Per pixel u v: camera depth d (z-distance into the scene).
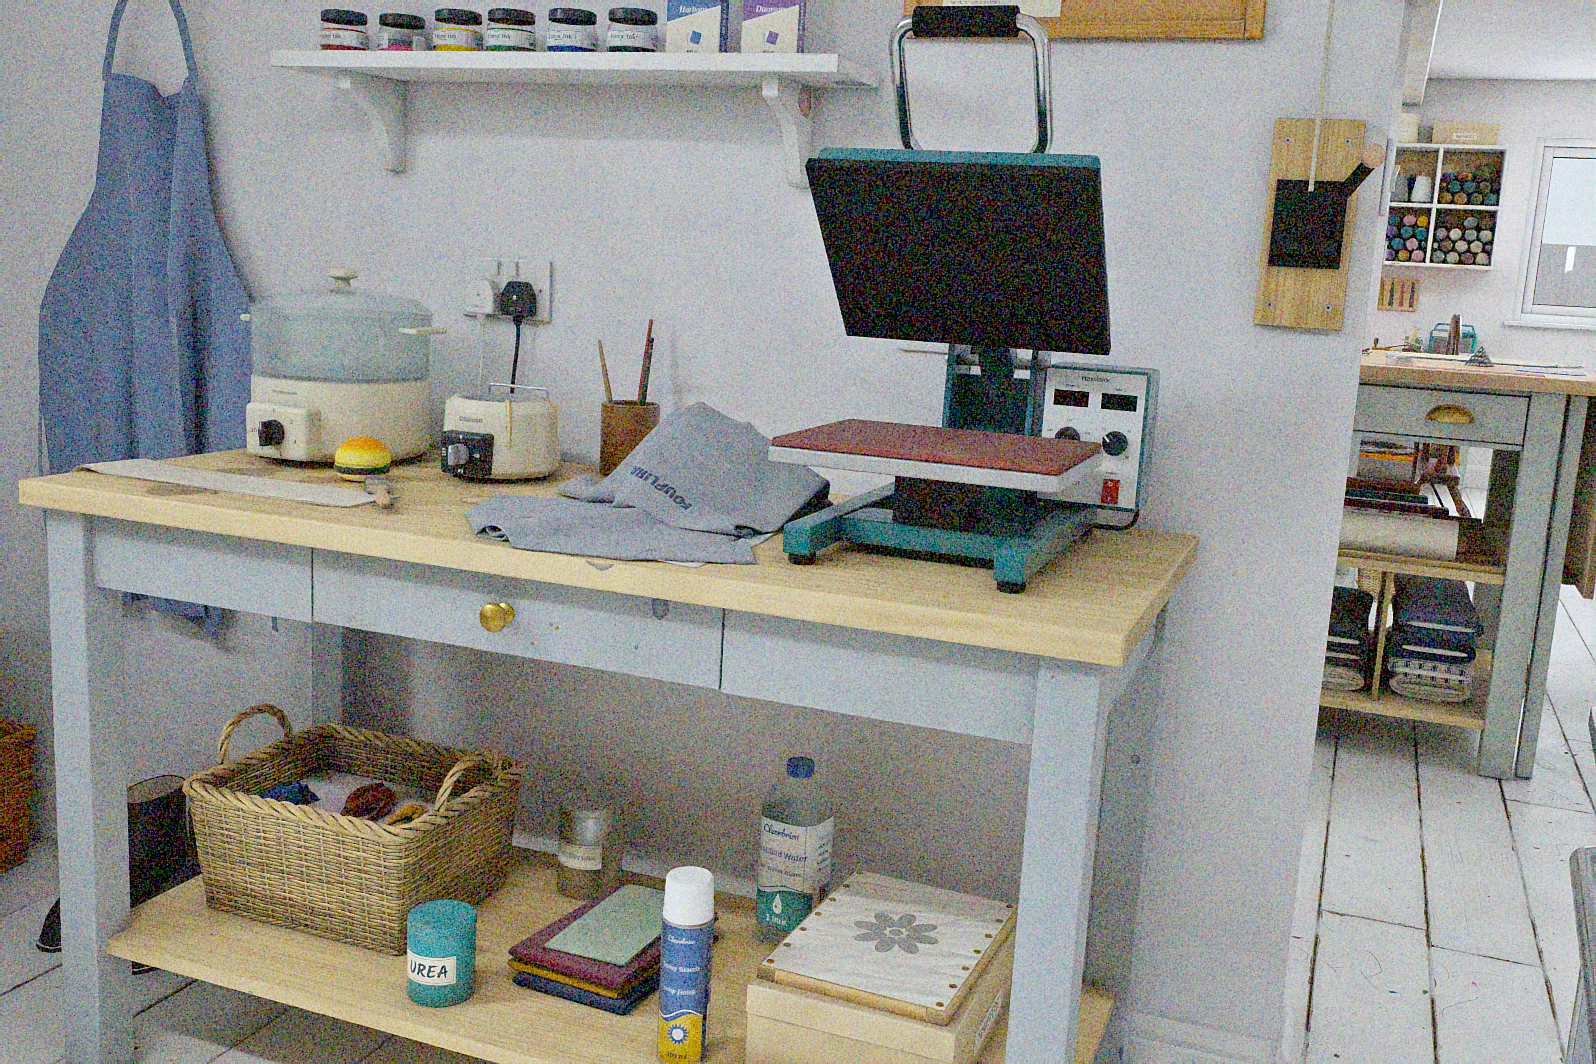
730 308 2.029
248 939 1.874
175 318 2.273
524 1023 1.711
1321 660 1.815
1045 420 1.692
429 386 2.047
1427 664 3.476
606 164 2.065
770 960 1.644
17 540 2.575
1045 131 1.502
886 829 2.059
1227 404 1.811
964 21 1.452
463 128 2.139
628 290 2.081
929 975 1.634
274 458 2.009
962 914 1.792
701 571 1.455
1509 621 3.331
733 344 2.036
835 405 1.995
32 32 2.399
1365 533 3.459
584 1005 1.759
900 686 1.415
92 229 2.349
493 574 1.562
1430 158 8.270
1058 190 1.434
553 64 1.895
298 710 2.405
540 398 1.974
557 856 2.180
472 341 2.185
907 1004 1.572
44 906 2.367
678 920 1.606
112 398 2.370
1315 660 1.818
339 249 2.246
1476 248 8.040
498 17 1.967
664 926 1.620
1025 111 1.848
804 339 1.997
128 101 2.273
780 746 2.099
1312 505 1.793
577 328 2.119
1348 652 3.594
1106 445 1.659
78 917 1.841
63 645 1.783
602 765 2.211
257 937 1.881
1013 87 1.849
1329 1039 2.177
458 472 1.881
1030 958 1.393
